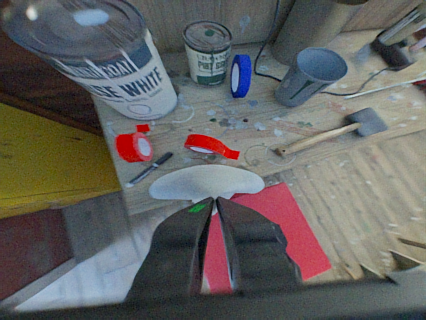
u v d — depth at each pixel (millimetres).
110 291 950
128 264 997
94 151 722
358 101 438
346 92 442
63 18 177
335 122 409
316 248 480
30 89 484
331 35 348
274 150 367
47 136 522
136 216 1076
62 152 552
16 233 769
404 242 1229
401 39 452
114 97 241
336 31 339
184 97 375
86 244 999
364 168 1394
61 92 530
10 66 399
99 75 188
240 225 61
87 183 601
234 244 58
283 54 416
